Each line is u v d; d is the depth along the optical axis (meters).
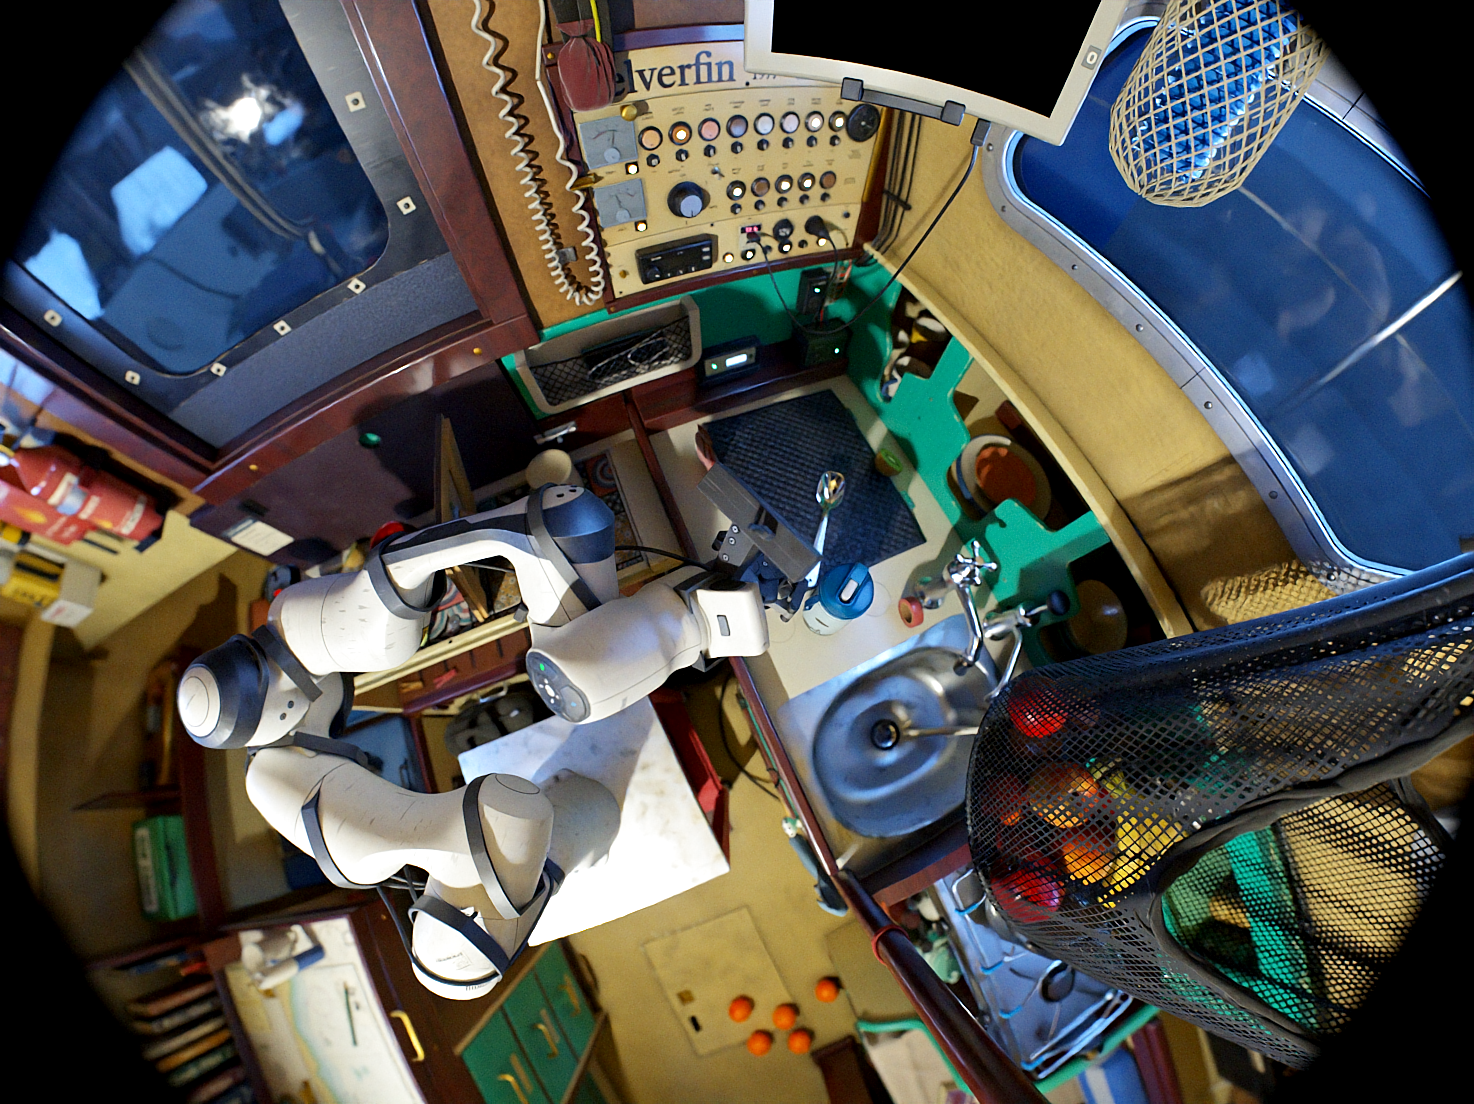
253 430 0.450
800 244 0.588
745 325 0.728
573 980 0.968
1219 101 0.100
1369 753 0.078
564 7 0.217
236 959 0.396
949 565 0.577
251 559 1.075
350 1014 0.411
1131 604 0.569
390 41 0.185
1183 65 0.097
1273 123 0.084
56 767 0.332
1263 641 0.155
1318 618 0.136
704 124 0.377
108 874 0.350
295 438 0.470
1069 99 0.158
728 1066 0.918
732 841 1.253
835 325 0.781
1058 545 0.508
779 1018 0.954
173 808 0.529
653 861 0.609
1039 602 0.576
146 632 0.681
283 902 0.729
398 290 0.434
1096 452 0.427
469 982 0.256
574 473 0.741
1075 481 0.446
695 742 1.198
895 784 0.691
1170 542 0.363
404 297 0.447
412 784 0.870
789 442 0.795
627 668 0.305
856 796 0.682
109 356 0.236
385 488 0.661
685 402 0.779
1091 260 0.309
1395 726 0.069
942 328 0.815
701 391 0.790
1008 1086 0.124
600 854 0.570
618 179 0.407
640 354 0.635
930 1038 0.550
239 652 0.268
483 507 0.782
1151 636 0.531
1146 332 0.293
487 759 0.665
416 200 0.353
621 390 0.761
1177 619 0.367
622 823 0.633
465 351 0.518
